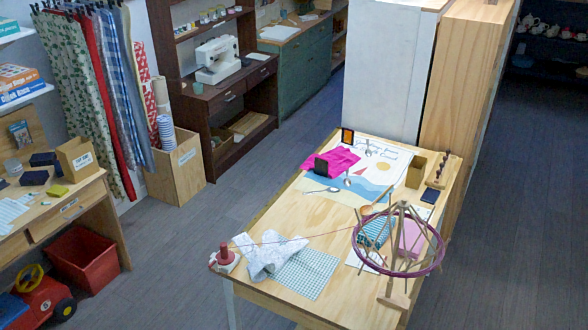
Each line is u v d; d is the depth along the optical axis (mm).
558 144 4208
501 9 2209
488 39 2068
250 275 1689
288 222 1964
